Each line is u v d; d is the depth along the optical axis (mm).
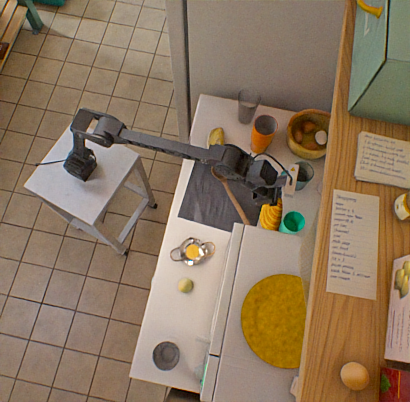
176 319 1278
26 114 2551
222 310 1021
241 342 995
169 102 2598
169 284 1314
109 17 2817
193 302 1296
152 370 1227
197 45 1371
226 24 1249
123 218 2334
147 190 2031
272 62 1372
